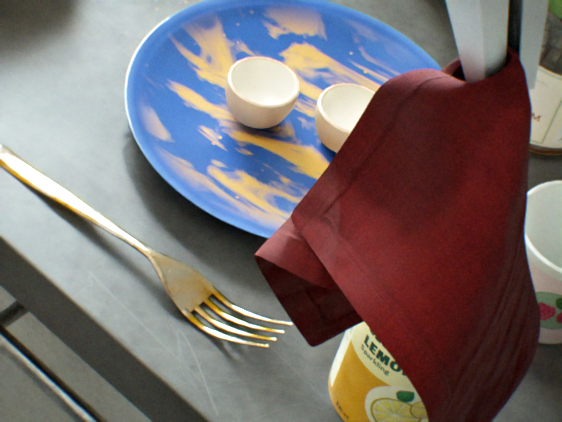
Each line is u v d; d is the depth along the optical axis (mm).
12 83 881
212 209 822
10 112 866
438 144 466
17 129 859
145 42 895
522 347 564
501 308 486
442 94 459
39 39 909
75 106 879
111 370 797
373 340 712
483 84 454
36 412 971
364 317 467
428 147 468
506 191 461
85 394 916
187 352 782
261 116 862
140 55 888
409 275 466
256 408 768
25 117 866
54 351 916
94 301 792
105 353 793
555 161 927
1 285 832
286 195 855
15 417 995
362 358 725
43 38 910
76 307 789
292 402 775
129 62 910
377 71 932
